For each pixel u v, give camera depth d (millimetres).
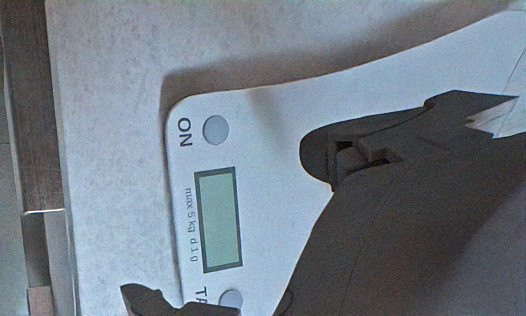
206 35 257
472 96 133
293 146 262
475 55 273
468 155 100
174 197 253
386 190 102
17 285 1113
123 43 248
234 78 266
